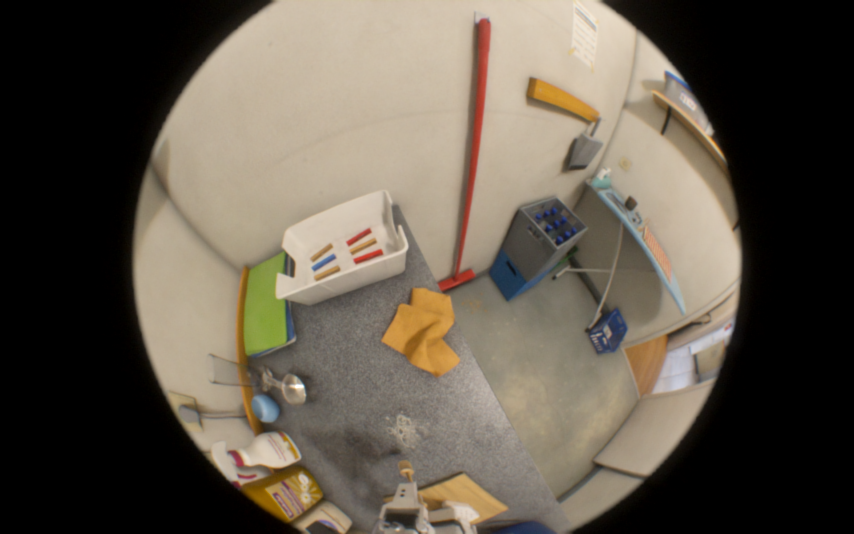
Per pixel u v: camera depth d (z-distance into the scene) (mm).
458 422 212
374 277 334
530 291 1282
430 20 112
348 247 410
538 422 716
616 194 711
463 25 130
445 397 240
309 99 177
